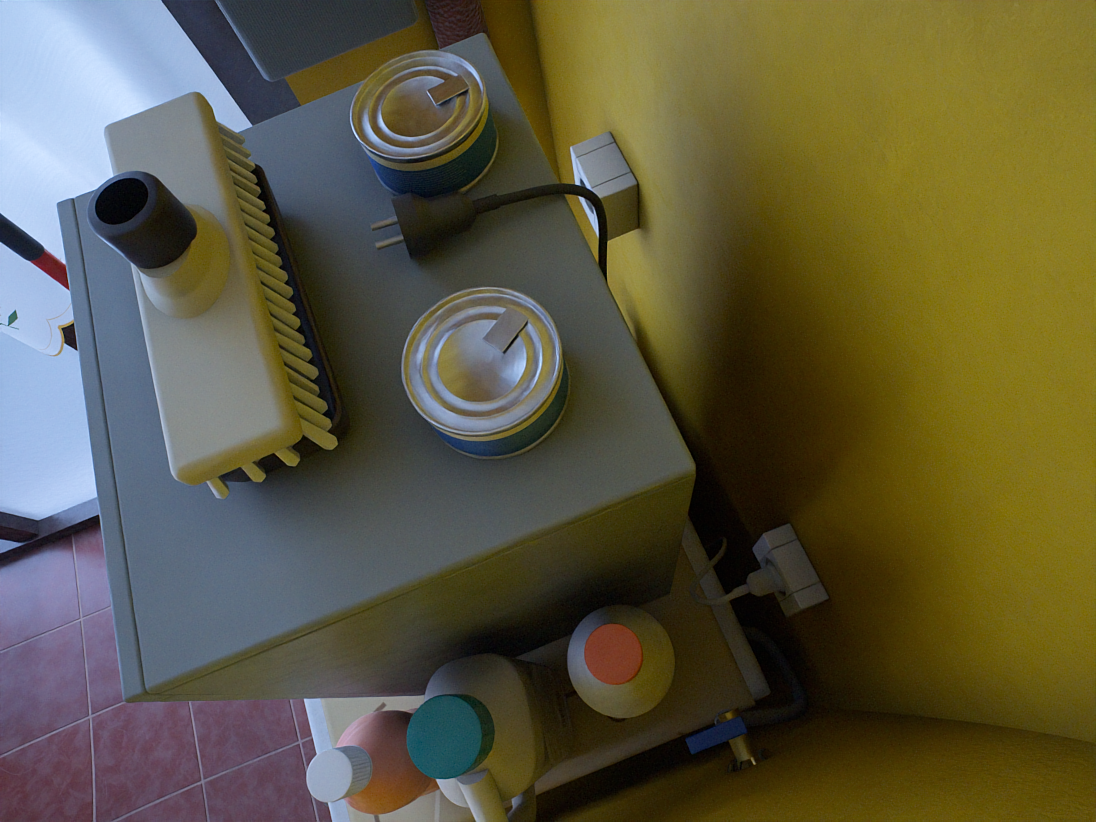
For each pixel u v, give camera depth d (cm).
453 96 43.4
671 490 39.4
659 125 61.6
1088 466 28.0
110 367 44.6
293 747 169.7
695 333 77.0
